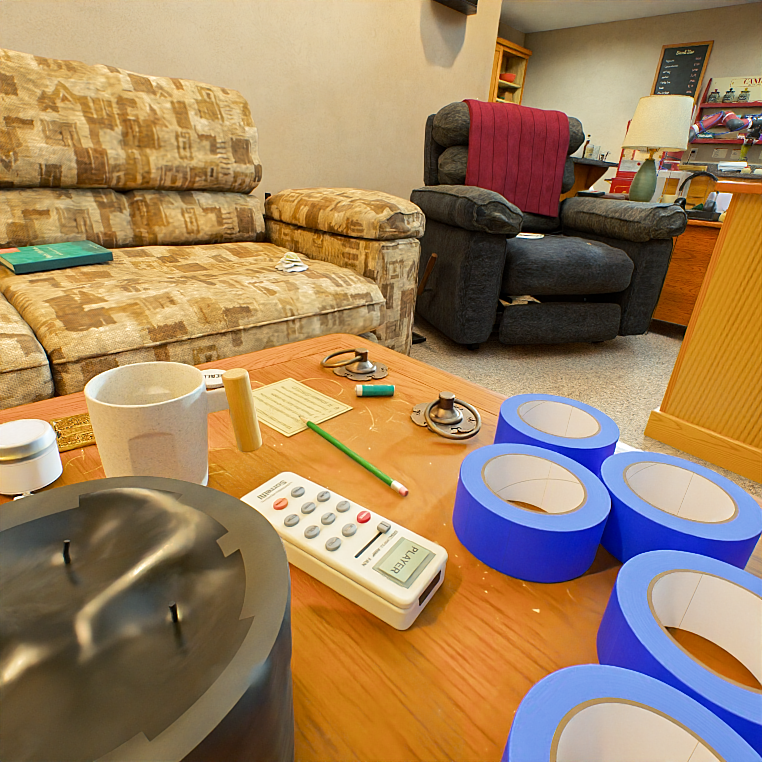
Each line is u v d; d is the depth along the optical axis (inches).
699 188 195.64
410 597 11.77
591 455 17.34
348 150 102.58
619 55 223.80
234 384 15.67
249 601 6.94
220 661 6.06
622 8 205.00
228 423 20.91
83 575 7.52
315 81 92.04
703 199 195.60
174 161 59.70
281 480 15.70
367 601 12.35
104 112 54.27
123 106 55.55
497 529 13.65
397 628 12.03
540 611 12.94
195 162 61.66
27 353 33.82
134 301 41.35
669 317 101.40
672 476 16.60
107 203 56.69
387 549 13.18
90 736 5.27
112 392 15.78
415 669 11.20
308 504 14.50
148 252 57.30
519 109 90.96
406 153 114.48
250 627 6.48
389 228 60.38
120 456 14.18
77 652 6.28
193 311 42.16
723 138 200.85
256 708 5.85
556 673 9.28
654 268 84.94
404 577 12.24
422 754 9.58
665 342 99.35
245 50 81.25
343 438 20.41
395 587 12.01
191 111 61.05
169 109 59.21
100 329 37.72
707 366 55.35
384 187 113.15
